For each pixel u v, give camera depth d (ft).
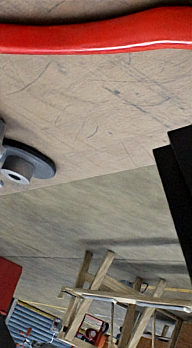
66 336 17.363
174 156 0.201
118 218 14.452
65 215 16.079
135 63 1.746
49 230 18.445
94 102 2.079
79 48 1.616
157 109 1.952
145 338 25.090
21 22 1.779
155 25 1.424
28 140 2.675
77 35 1.609
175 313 23.307
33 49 1.715
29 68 2.031
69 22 1.681
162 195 11.848
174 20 1.393
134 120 2.089
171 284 18.875
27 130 2.567
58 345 42.777
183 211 0.166
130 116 2.073
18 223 19.211
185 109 1.882
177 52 1.615
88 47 1.595
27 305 41.849
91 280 18.669
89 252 18.885
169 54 1.638
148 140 2.196
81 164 2.699
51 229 18.218
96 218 15.191
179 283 18.324
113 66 1.809
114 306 27.660
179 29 1.389
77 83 1.998
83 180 12.846
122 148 2.355
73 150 2.577
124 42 1.510
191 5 1.417
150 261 17.169
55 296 32.455
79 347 17.589
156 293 18.446
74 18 1.653
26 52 1.742
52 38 1.667
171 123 2.005
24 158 2.793
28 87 2.171
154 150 0.211
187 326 22.362
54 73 1.995
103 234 16.393
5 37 1.766
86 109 2.155
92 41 1.578
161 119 2.006
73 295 17.677
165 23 1.406
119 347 18.566
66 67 1.926
